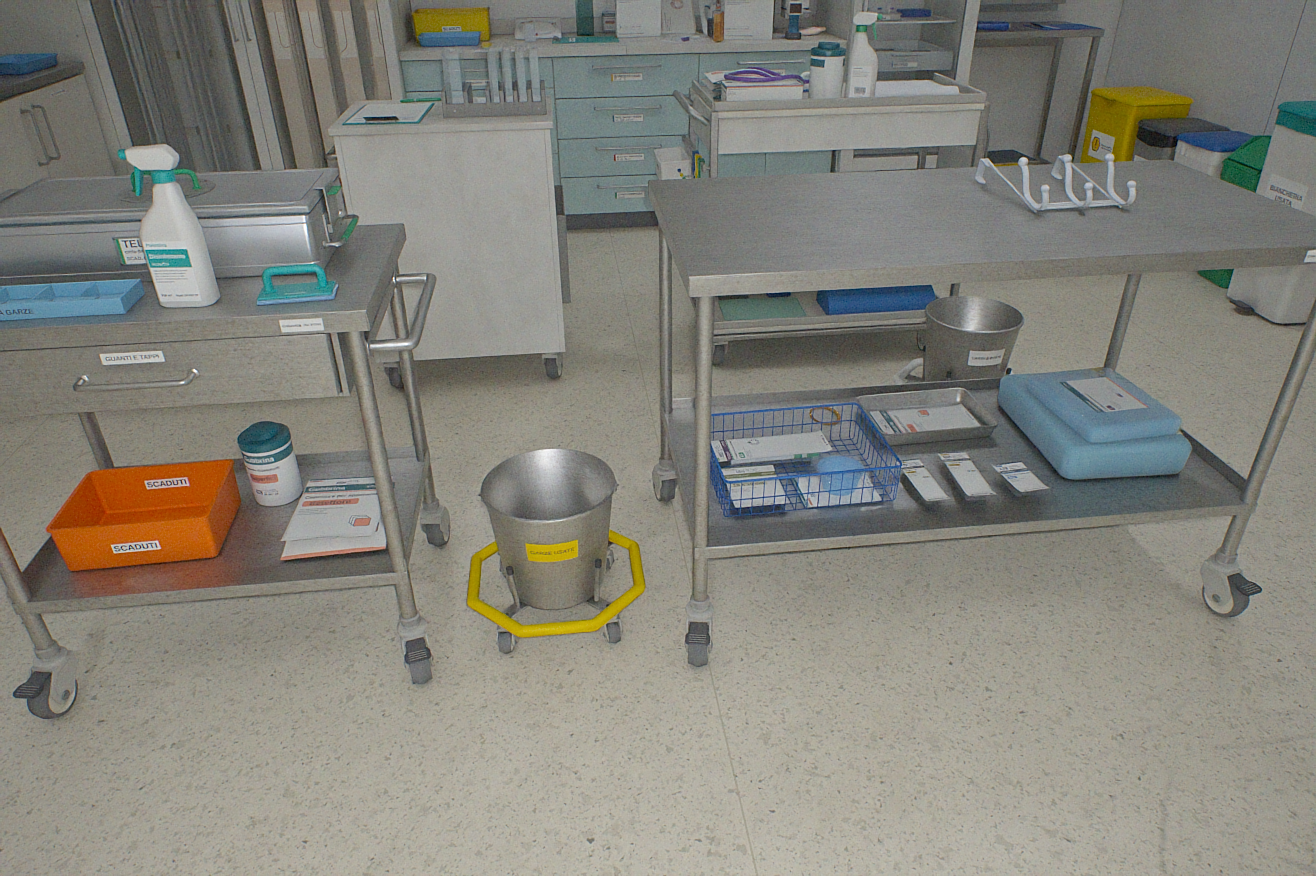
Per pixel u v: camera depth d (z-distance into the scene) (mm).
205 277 1521
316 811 1666
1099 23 5026
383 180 2731
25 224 1571
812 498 2001
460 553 2335
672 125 4442
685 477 2090
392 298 1981
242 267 1652
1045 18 4978
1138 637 2044
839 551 2328
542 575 1946
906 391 2438
